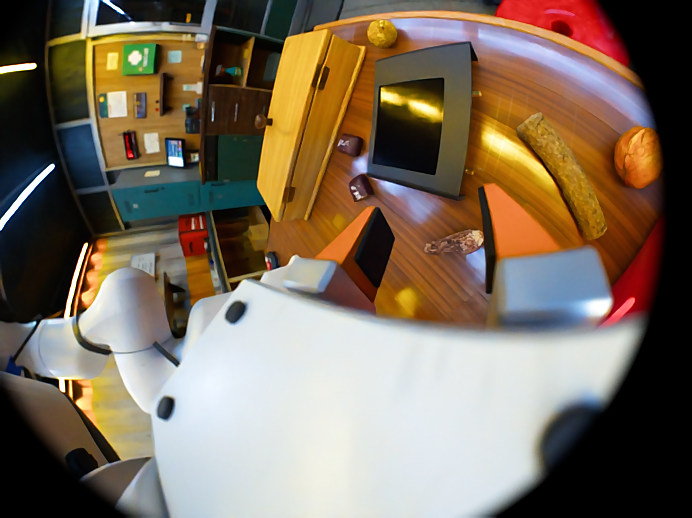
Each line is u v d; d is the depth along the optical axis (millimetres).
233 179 1704
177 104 1395
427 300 163
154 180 1420
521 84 68
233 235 2406
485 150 107
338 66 184
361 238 63
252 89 1280
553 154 55
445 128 110
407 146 141
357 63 188
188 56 1170
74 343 103
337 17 1016
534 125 61
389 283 205
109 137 1151
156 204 1479
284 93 237
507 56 68
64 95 657
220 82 1492
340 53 173
